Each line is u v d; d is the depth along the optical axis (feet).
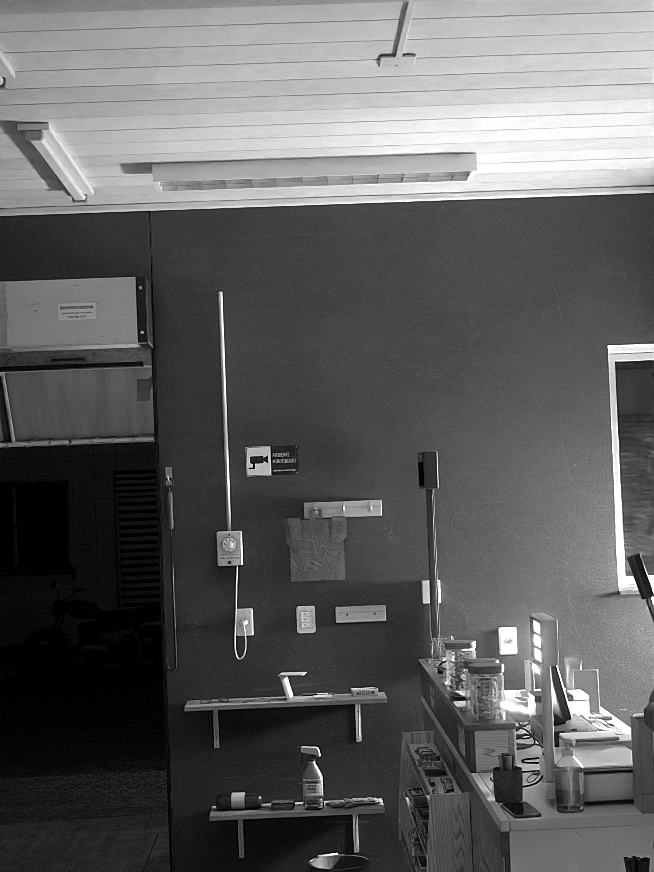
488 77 16.405
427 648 22.628
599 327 22.847
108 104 16.899
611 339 22.845
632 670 22.690
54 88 16.149
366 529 22.665
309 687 22.568
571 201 22.900
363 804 22.045
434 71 16.078
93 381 28.501
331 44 14.958
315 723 22.552
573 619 22.694
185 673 22.531
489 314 22.814
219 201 22.681
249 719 22.531
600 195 22.913
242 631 22.545
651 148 20.297
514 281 22.840
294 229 22.787
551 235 22.876
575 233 22.885
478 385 22.775
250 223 22.774
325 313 22.756
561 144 19.823
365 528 22.665
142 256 22.719
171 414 22.652
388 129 18.608
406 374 22.755
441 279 22.814
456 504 22.709
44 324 21.865
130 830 28.262
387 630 22.623
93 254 22.703
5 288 21.862
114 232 22.721
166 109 17.212
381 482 22.693
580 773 13.872
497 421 22.764
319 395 22.714
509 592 22.684
